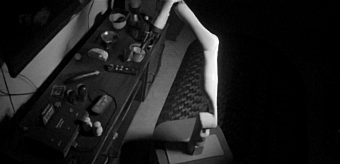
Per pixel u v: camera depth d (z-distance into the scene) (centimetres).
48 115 137.7
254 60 302.0
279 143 231.3
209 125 155.9
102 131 148.8
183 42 303.9
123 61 187.7
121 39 202.8
